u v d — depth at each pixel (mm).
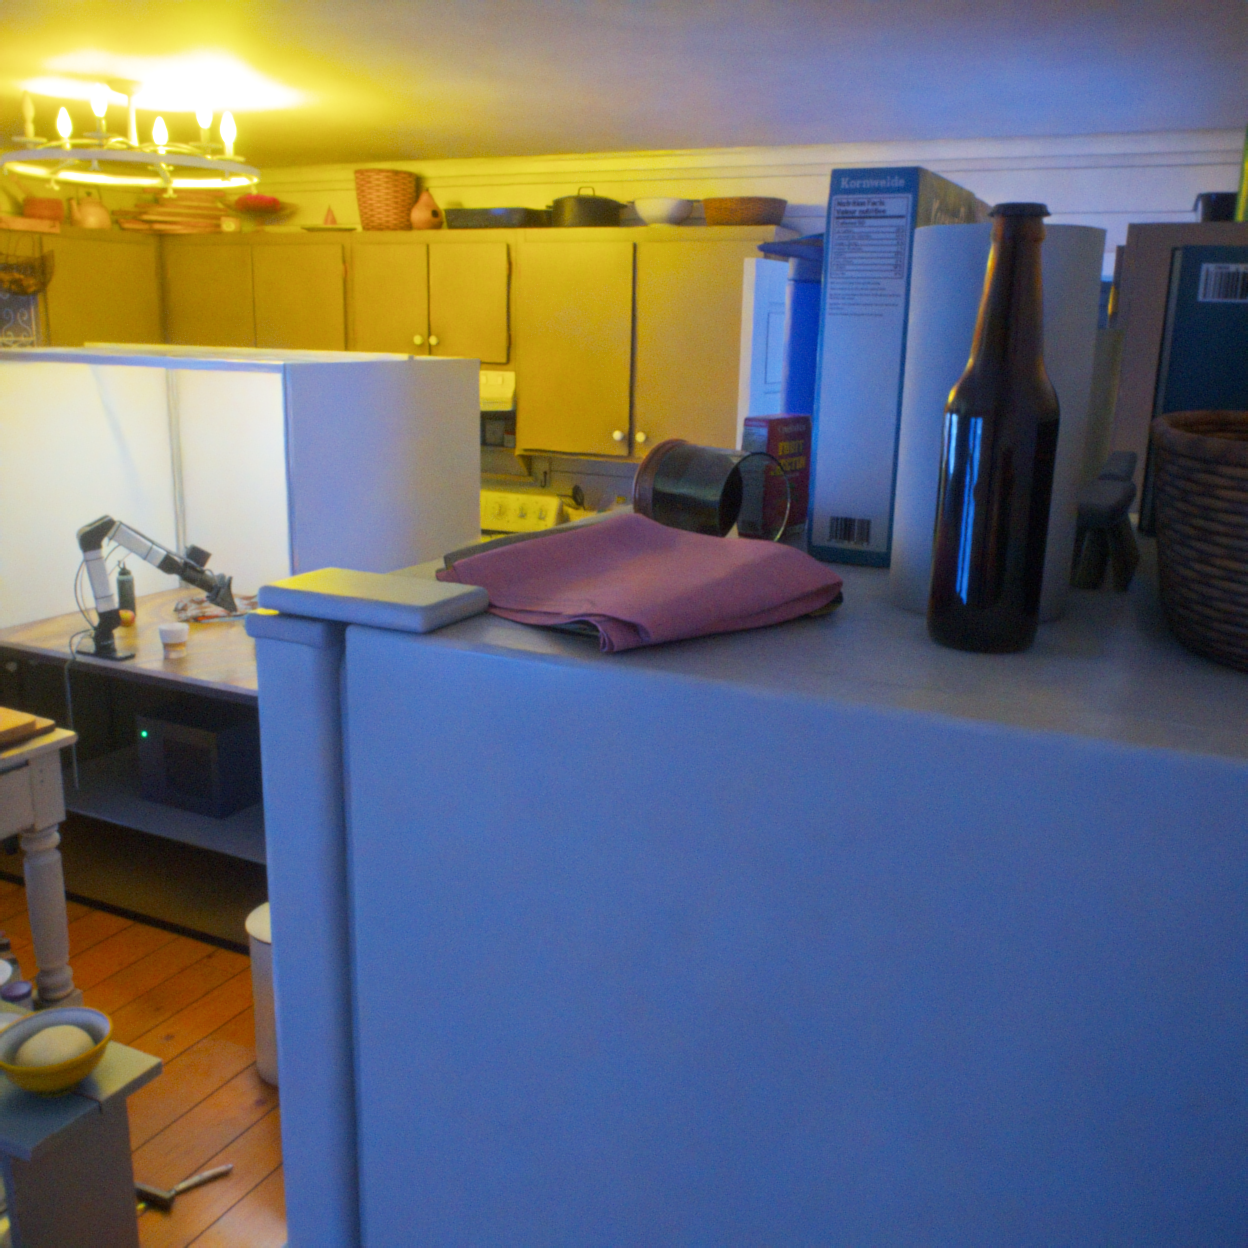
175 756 4052
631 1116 675
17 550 4150
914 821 568
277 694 724
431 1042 728
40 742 2755
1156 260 2171
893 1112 604
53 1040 2156
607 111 3694
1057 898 546
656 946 644
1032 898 551
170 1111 2900
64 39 2872
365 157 4872
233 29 2739
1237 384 1024
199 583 3924
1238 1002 521
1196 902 520
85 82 3404
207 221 5214
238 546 4675
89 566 3749
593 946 662
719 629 681
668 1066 657
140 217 5093
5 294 4826
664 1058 657
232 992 3418
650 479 928
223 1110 2908
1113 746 523
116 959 3578
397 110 3760
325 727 718
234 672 3689
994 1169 586
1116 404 2248
